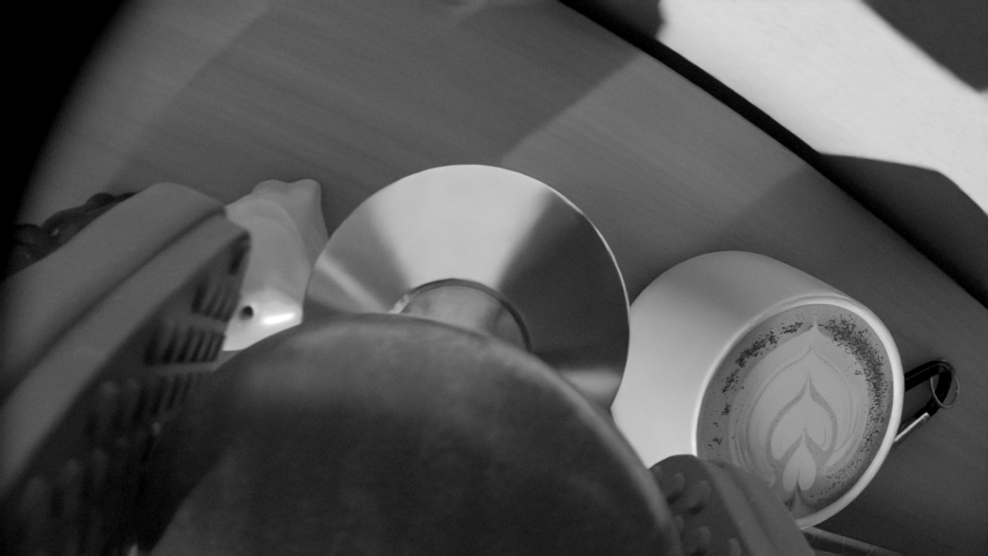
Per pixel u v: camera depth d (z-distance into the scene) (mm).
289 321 111
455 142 206
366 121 186
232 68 152
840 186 311
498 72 203
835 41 174
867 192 300
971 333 358
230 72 152
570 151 227
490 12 193
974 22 132
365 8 169
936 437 370
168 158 150
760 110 260
